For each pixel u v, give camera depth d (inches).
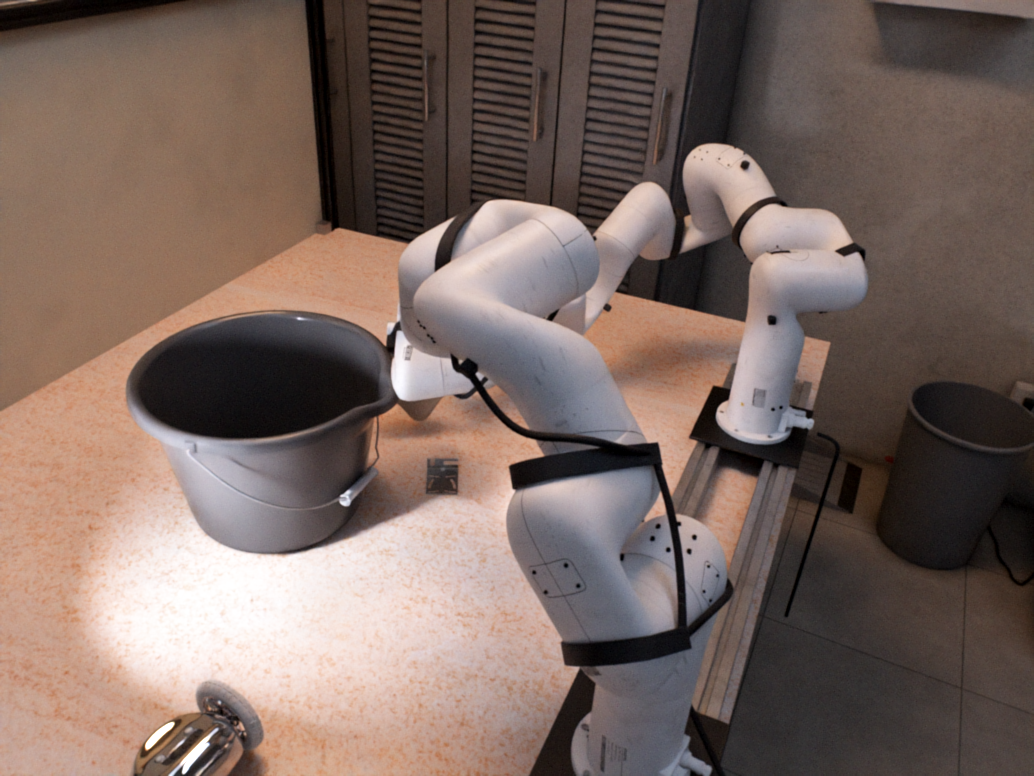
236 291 73.46
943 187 86.05
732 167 56.61
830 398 102.16
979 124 82.11
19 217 54.57
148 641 41.60
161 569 45.65
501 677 40.85
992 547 91.88
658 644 25.60
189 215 68.31
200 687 36.03
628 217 58.10
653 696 30.49
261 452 39.98
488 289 28.25
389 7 82.28
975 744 71.05
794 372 53.46
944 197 86.44
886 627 81.45
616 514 25.99
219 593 44.43
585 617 26.02
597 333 70.37
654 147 75.17
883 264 92.15
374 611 43.92
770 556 48.89
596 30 74.43
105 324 63.28
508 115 82.17
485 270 28.50
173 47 62.47
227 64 67.90
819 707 73.35
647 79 74.43
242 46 68.92
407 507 50.88
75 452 53.70
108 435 55.36
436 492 52.07
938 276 90.28
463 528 49.57
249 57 69.97
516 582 46.15
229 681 39.89
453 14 79.26
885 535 90.98
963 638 80.78
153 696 39.00
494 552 48.02
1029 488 96.79
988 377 92.95
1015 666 78.25
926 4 74.52
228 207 72.27
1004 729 72.44
